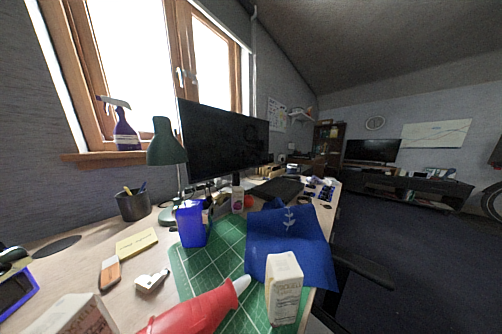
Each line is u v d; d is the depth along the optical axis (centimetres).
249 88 89.9
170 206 41.9
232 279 20.3
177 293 18.4
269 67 103.9
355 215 148.2
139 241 27.4
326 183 71.9
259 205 46.6
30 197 31.7
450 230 117.8
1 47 25.9
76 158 34.2
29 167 30.9
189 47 65.4
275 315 13.5
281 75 120.9
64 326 9.0
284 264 13.9
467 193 126.6
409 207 164.2
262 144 70.1
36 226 33.0
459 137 142.7
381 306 62.7
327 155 257.9
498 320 55.4
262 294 18.1
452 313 58.7
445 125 148.4
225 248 26.7
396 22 84.6
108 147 47.2
